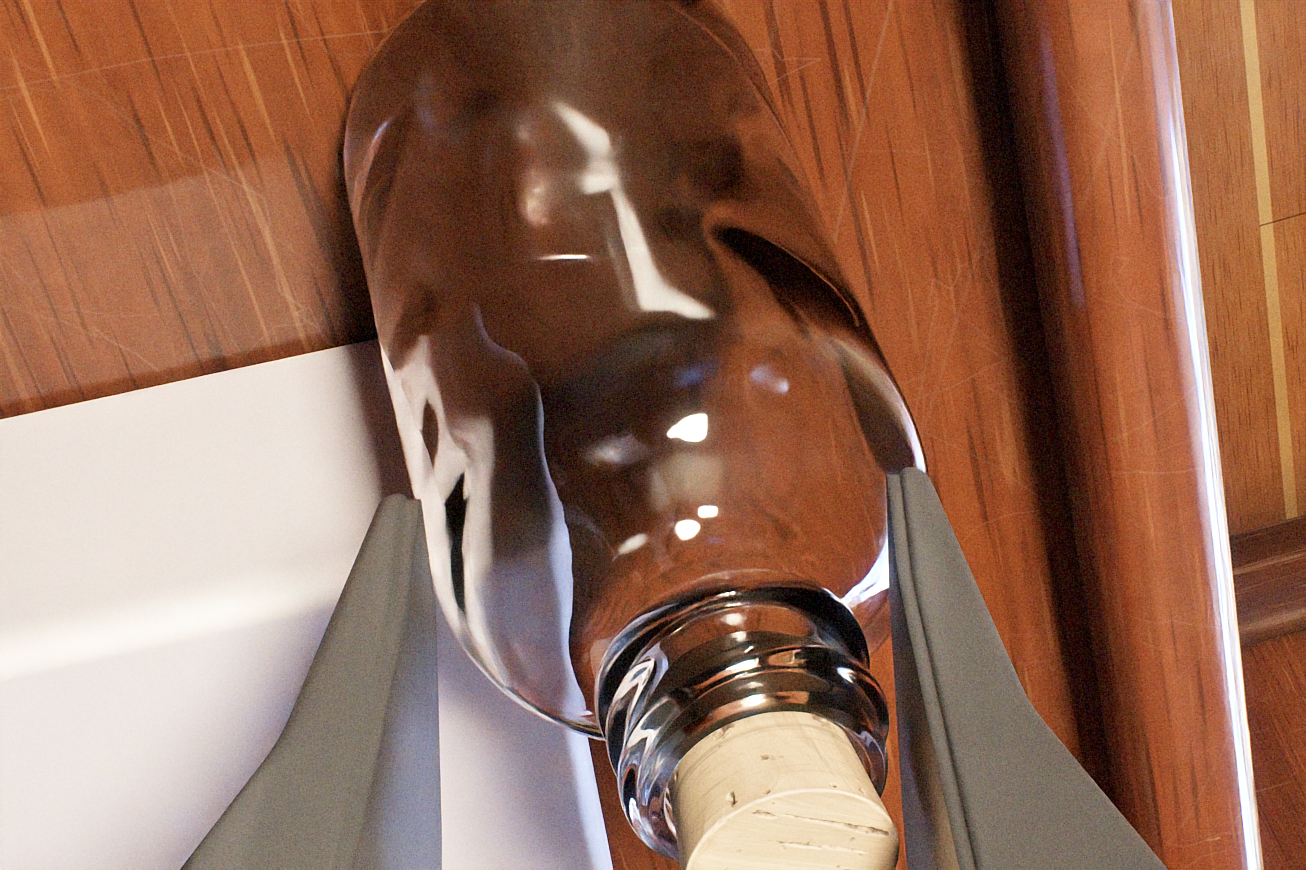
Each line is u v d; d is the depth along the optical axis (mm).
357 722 198
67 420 286
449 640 269
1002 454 317
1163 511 299
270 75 272
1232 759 324
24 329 284
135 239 280
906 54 284
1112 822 185
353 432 279
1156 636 310
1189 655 312
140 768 271
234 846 188
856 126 288
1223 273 1473
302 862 187
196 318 287
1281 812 1447
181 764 272
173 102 272
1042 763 190
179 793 274
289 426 281
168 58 269
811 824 199
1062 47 263
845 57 283
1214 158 1429
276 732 272
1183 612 308
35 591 267
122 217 278
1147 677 314
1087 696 342
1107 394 289
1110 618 313
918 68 285
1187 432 293
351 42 272
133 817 275
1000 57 286
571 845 288
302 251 284
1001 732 193
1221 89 1405
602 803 338
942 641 201
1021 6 264
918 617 204
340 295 288
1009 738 192
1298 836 1434
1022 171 287
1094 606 320
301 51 271
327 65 273
